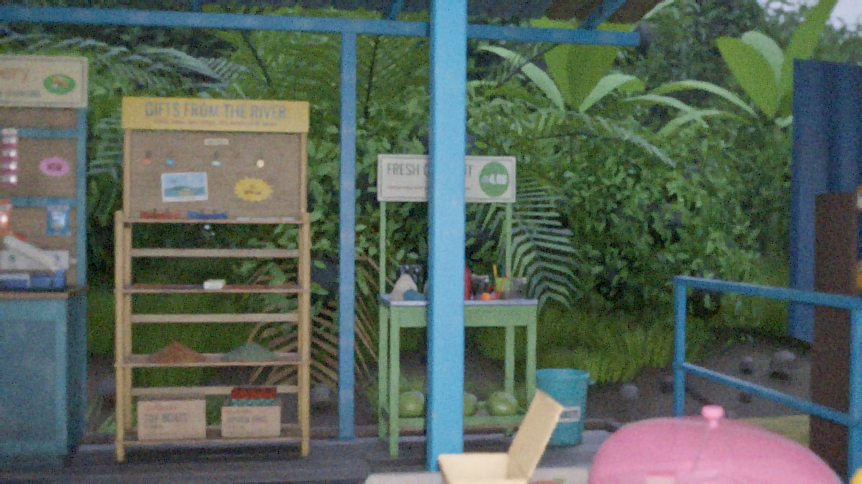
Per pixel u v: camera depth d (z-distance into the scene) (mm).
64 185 5297
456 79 2530
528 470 1518
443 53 2522
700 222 9768
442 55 2522
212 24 5467
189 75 19964
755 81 14632
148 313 9094
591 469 1615
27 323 4734
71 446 4908
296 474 4815
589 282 10793
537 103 12967
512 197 5750
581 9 6022
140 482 4619
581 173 11803
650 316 10182
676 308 5000
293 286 5425
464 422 5245
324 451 5312
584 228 11297
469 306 5220
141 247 10372
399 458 5183
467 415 5363
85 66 5273
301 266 5503
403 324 5165
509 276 5769
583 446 5484
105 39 21181
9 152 5169
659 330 9881
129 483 4597
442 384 2538
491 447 5450
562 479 1705
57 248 5297
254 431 5190
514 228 9021
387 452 5312
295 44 10314
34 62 5224
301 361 5192
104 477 4697
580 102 12749
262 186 5464
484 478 1662
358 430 5684
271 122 5441
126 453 5212
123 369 5037
